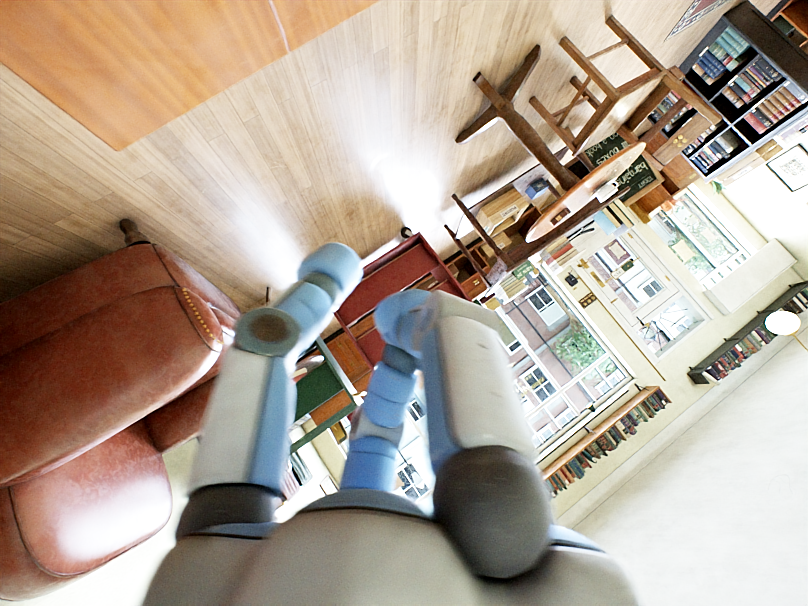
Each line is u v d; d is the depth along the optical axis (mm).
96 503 1090
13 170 839
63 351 936
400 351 146
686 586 2648
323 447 4281
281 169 1358
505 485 56
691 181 4678
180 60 223
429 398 79
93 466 1138
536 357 4718
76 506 1023
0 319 956
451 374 77
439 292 101
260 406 92
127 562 1372
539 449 4465
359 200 1893
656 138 4838
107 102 219
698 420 4369
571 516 4178
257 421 89
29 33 175
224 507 75
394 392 145
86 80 204
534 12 1468
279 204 1526
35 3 168
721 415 4177
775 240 4955
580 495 4260
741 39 2831
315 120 1256
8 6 164
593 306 4782
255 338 106
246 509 77
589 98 2147
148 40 205
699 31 2831
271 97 1079
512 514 54
